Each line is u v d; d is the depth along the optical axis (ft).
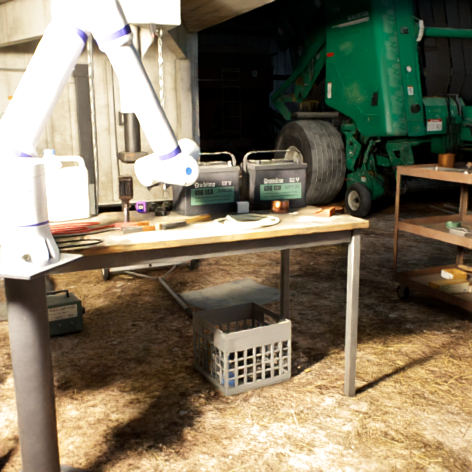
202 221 7.728
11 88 15.387
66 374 8.969
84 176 7.865
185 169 6.384
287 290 9.729
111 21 5.631
